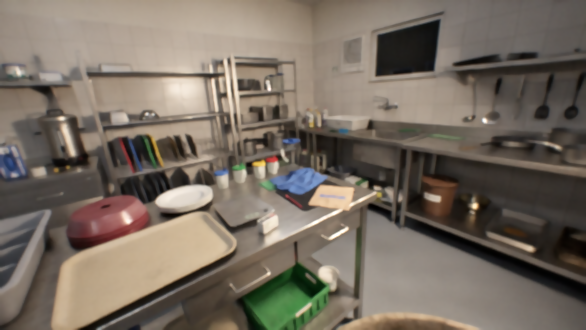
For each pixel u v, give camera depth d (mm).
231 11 2785
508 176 2086
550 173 1874
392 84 2745
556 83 1749
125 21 2218
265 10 3041
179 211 1008
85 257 766
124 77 2298
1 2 1762
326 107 3662
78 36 2047
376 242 2153
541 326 1345
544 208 1946
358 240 1234
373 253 2012
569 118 1714
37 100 1975
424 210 2204
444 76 2311
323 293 1248
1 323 544
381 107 2846
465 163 2328
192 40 2595
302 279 1470
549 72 1765
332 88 3483
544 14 1724
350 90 3234
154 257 750
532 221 1934
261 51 3122
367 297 1590
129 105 2367
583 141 1499
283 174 1471
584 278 1398
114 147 2361
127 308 577
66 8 1970
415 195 2646
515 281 1656
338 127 3039
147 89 2432
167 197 1120
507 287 1611
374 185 2975
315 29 3499
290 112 3619
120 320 551
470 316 1424
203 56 2697
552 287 1593
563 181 1827
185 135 2621
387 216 2579
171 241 829
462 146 1911
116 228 856
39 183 1652
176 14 2455
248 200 1088
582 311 1419
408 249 2039
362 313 1479
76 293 623
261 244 796
